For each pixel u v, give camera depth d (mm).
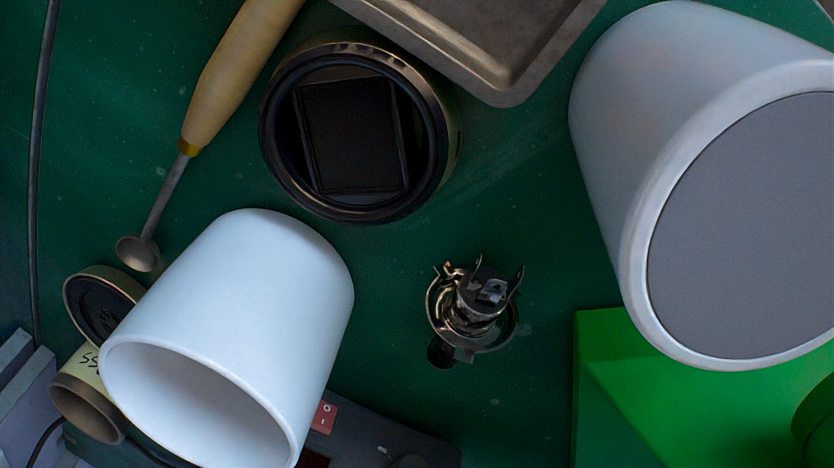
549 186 196
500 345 198
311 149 189
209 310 161
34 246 283
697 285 101
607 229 114
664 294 104
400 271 230
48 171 237
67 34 191
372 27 158
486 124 186
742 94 78
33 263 291
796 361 165
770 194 87
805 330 103
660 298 104
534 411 270
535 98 178
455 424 287
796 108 76
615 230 105
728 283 99
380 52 162
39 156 243
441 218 212
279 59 185
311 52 164
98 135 218
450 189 204
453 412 281
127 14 182
